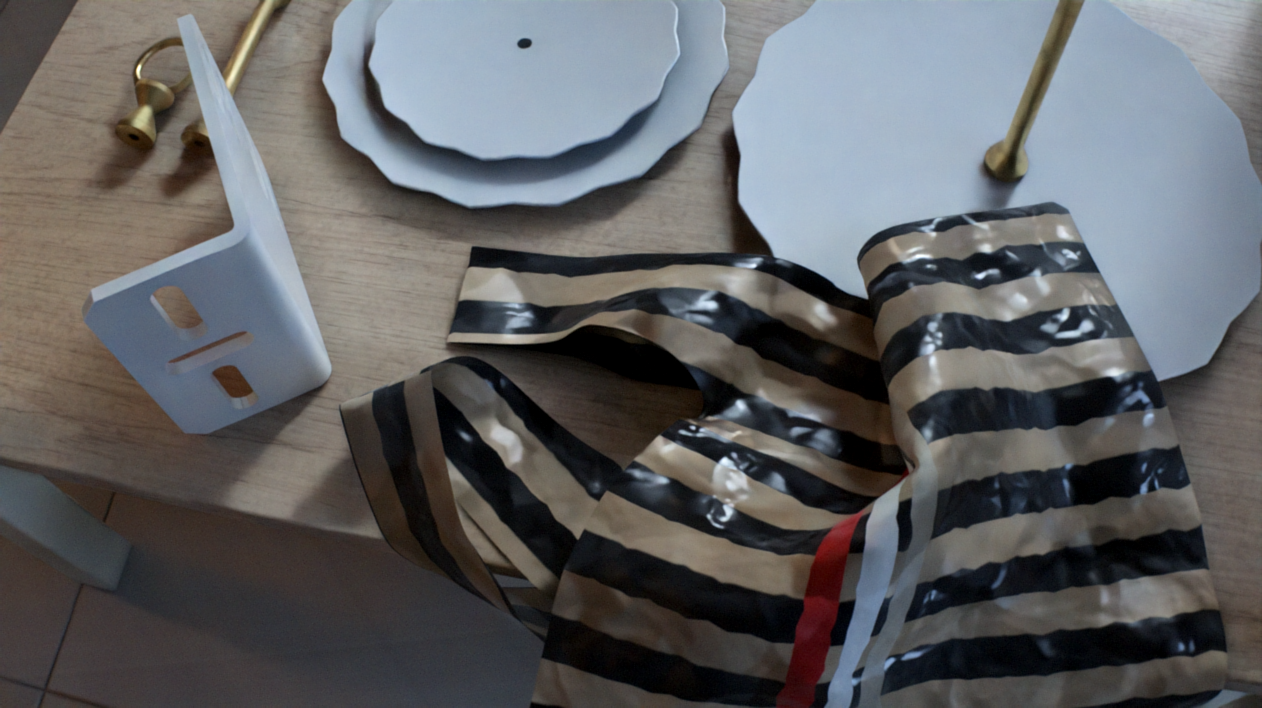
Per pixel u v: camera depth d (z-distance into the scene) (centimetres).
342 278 51.7
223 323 42.2
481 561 42.7
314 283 51.7
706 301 47.3
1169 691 42.4
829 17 57.5
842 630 38.5
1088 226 51.7
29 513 60.4
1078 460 45.3
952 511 40.0
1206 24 58.3
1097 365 46.4
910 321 43.7
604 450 47.5
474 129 54.5
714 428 46.6
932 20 57.9
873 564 38.2
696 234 52.3
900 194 52.7
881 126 54.6
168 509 74.2
